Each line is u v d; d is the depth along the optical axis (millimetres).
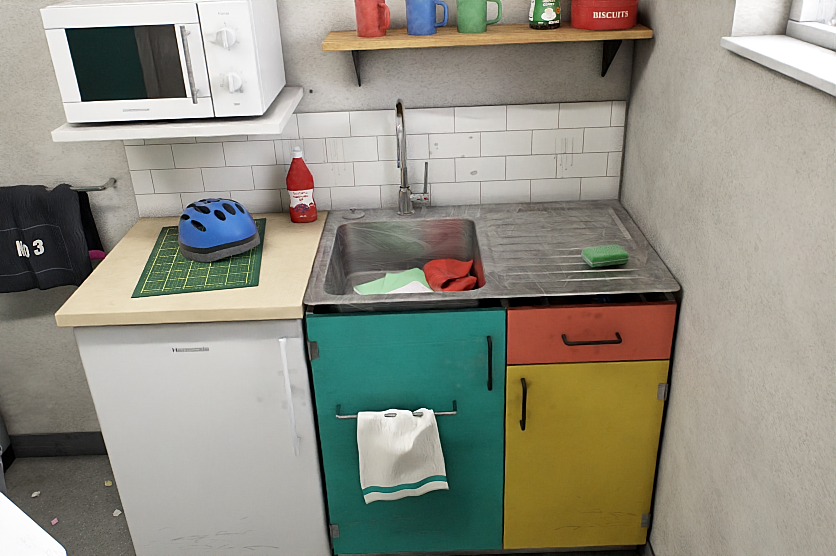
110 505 2418
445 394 1840
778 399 1272
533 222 2109
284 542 2066
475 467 1943
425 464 1864
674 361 1804
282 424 1887
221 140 2147
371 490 1910
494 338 1770
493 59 2058
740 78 1375
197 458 1933
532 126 2135
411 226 2160
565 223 2094
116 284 1840
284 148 2159
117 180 2206
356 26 1907
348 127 2132
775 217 1258
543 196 2229
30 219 2152
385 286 2018
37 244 2189
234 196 2223
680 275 1738
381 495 1912
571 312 1740
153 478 1962
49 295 2374
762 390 1332
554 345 1780
